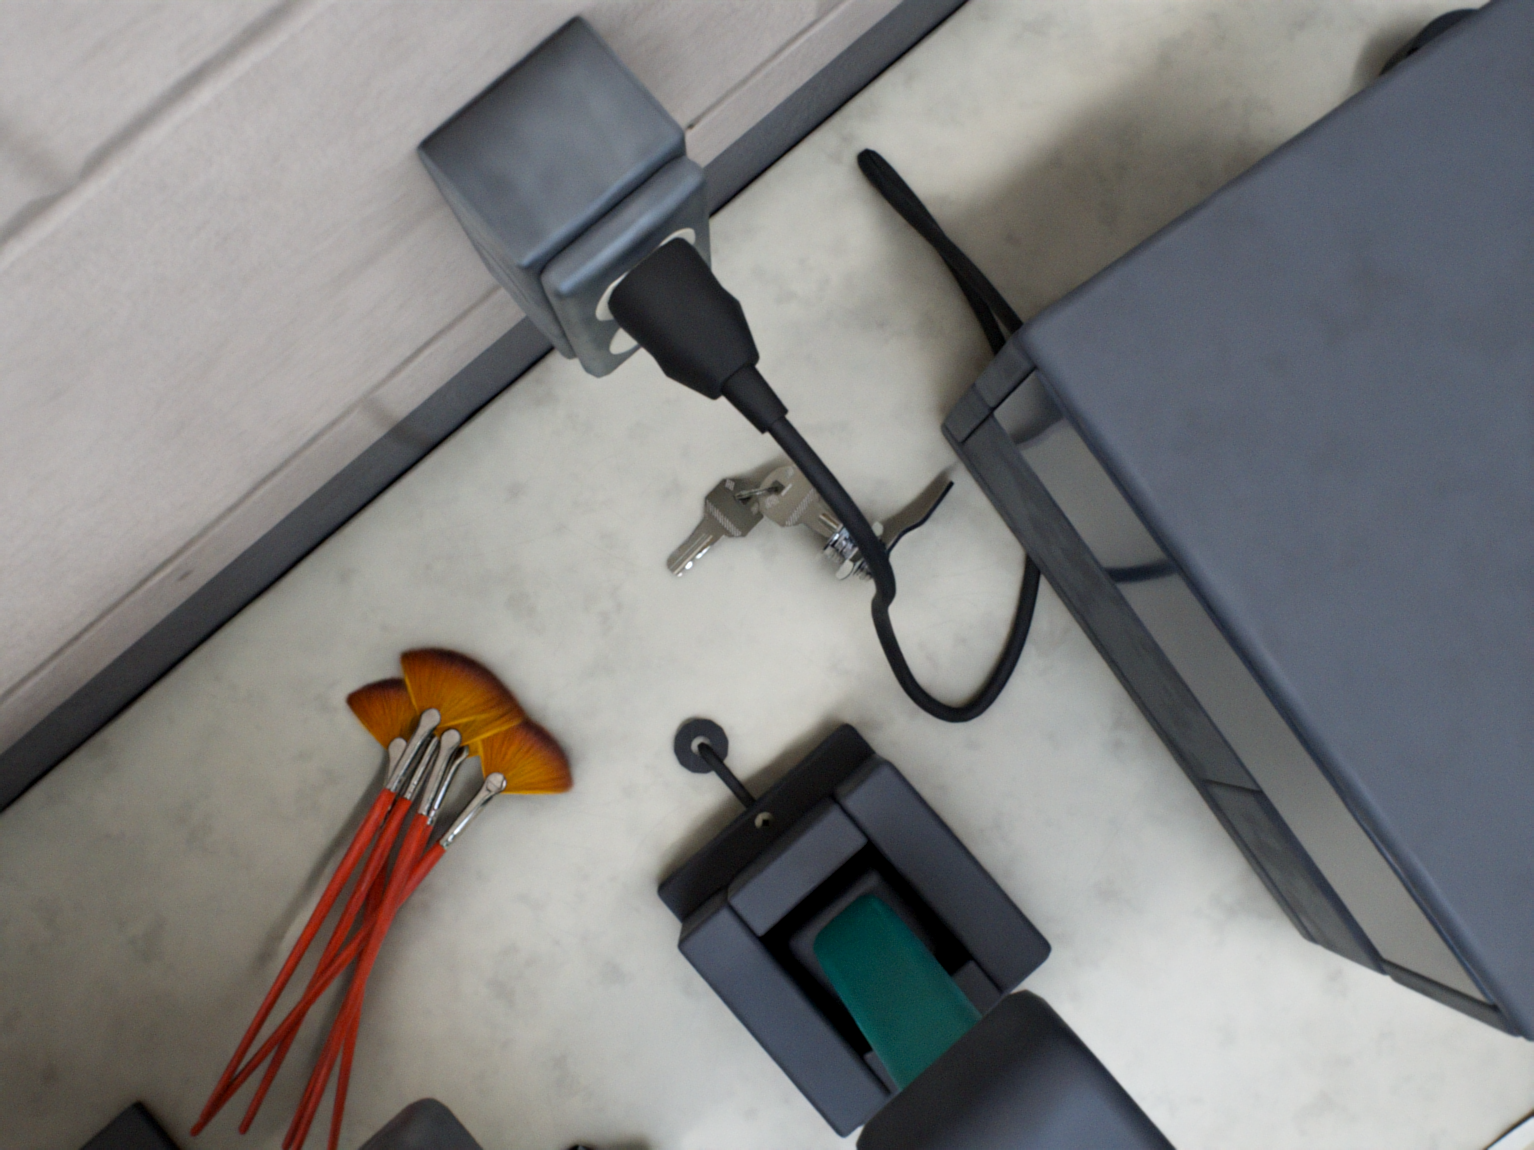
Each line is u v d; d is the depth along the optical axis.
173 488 0.410
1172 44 0.577
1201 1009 0.549
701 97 0.456
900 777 0.493
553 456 0.558
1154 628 0.474
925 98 0.573
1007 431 0.478
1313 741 0.395
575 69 0.343
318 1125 0.537
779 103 0.519
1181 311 0.400
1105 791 0.555
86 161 0.257
